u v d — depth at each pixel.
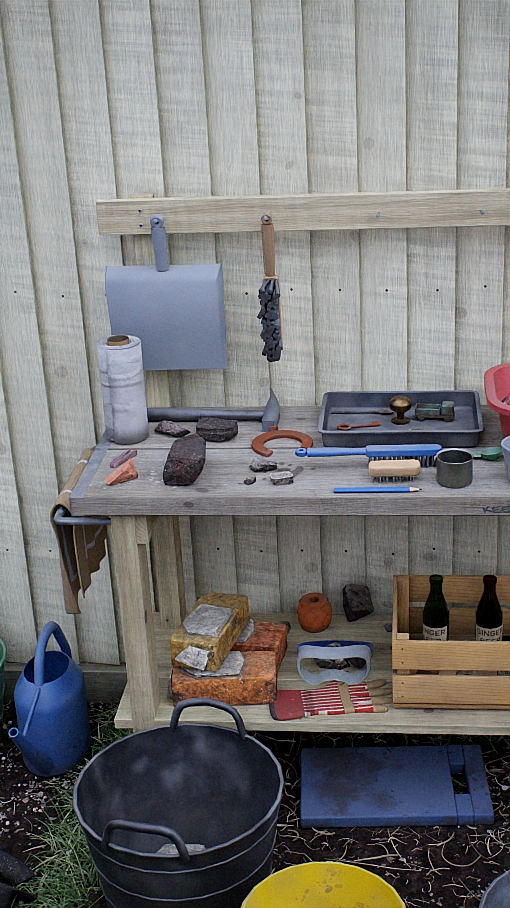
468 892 2.551
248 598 3.084
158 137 2.663
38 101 2.665
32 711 2.821
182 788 2.646
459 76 2.570
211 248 2.746
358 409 2.766
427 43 2.547
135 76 2.625
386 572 3.015
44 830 2.778
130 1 2.568
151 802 2.636
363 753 2.917
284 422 2.734
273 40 2.574
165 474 2.465
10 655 3.215
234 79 2.608
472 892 2.551
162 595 2.951
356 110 2.616
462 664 2.584
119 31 2.597
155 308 2.683
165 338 2.718
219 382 2.864
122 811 2.595
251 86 2.606
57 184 2.726
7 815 2.830
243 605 2.799
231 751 2.599
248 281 2.770
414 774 2.841
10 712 3.188
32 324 2.854
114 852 2.304
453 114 2.588
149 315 2.693
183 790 2.648
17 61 2.643
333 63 2.578
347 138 2.629
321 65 2.585
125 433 2.653
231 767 2.608
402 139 2.617
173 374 2.867
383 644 2.878
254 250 2.740
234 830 2.639
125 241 2.771
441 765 2.864
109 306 2.691
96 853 2.366
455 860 2.634
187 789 2.648
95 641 3.171
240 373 2.859
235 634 2.760
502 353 2.786
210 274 2.660
